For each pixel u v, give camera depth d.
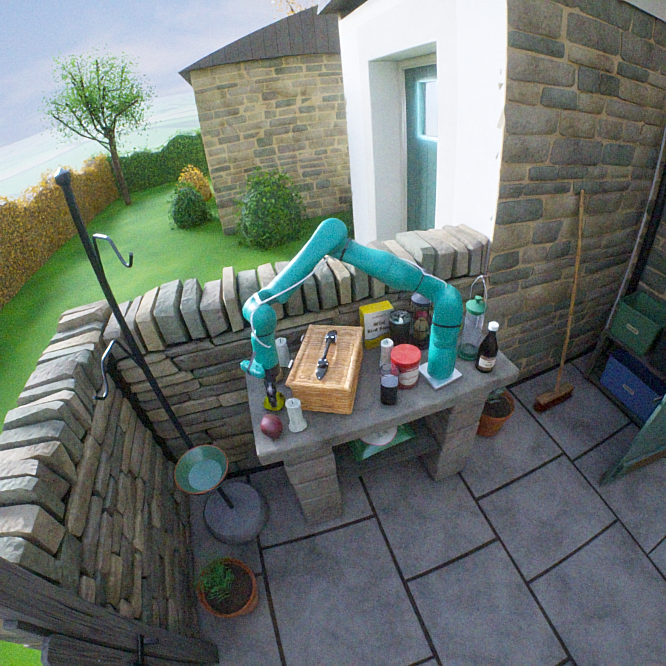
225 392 1.471
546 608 1.050
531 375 2.217
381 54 1.803
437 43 1.293
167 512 1.330
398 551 1.384
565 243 1.568
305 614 1.182
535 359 2.080
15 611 0.353
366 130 2.397
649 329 1.523
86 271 4.530
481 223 1.469
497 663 0.919
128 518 0.993
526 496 1.501
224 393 1.466
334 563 1.366
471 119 1.294
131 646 0.600
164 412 1.417
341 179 4.889
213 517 1.493
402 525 1.487
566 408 1.905
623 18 0.925
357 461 1.431
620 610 0.944
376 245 1.475
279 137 4.298
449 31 1.184
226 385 1.436
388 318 1.309
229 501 1.492
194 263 4.140
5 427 0.765
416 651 1.016
